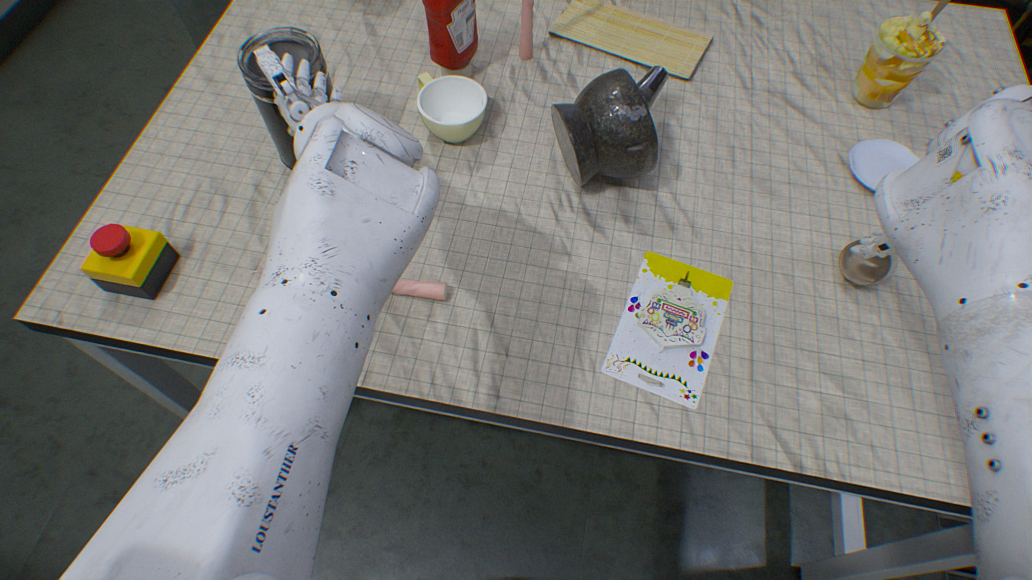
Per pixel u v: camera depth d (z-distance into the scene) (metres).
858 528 1.177
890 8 1.045
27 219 1.793
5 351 1.581
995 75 0.963
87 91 2.064
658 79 0.834
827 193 0.839
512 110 0.912
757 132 0.895
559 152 0.871
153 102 2.041
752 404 0.684
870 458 0.655
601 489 1.422
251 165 0.852
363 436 1.479
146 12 2.277
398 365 0.703
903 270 0.777
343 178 0.397
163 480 0.292
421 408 0.749
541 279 0.764
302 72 0.676
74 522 1.373
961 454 0.658
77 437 1.470
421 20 1.015
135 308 0.736
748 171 0.857
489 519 1.386
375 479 1.428
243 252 0.779
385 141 0.469
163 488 0.288
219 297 0.745
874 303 0.752
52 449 1.454
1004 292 0.345
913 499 0.648
